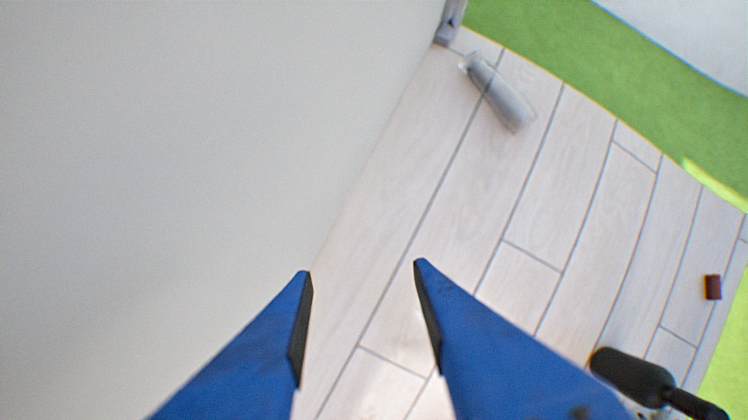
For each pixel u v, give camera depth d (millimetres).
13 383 87
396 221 616
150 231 133
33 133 65
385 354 599
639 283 601
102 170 93
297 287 136
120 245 117
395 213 617
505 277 606
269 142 207
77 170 83
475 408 76
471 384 82
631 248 606
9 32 53
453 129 628
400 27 356
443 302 117
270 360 98
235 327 328
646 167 618
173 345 203
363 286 608
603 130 625
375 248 613
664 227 608
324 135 306
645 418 554
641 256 605
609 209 613
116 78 81
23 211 70
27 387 93
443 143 626
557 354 87
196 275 195
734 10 1102
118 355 143
